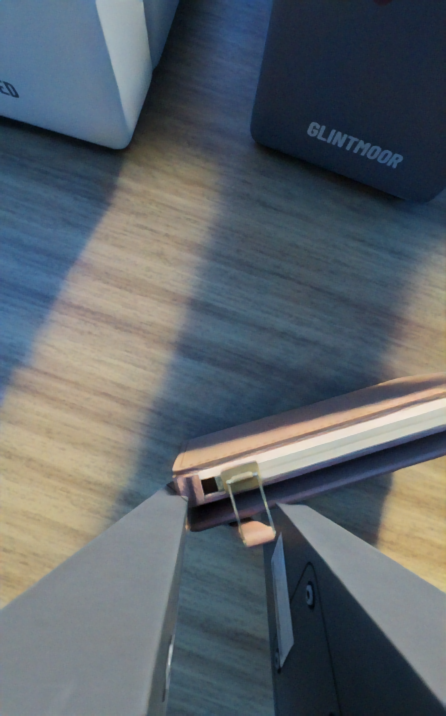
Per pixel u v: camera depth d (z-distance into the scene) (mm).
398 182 172
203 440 152
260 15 200
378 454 116
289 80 143
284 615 79
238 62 196
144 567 51
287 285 185
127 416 176
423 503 176
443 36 111
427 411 100
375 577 55
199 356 180
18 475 171
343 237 188
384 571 58
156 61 183
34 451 173
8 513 170
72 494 171
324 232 188
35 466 172
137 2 146
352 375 181
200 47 197
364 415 101
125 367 178
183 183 188
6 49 138
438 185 166
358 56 126
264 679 166
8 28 129
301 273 185
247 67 196
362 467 107
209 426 176
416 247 189
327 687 54
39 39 129
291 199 189
